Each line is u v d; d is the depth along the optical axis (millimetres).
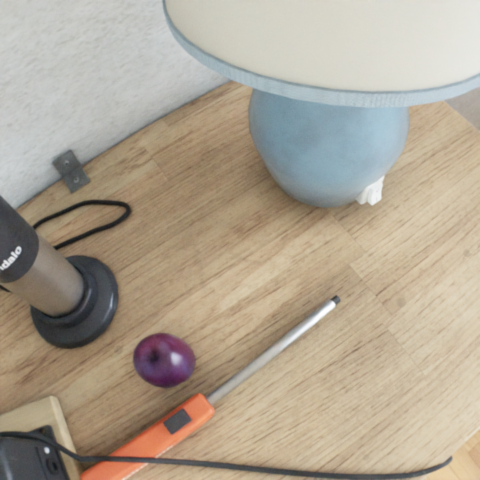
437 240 380
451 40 163
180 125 470
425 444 305
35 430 321
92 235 419
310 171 327
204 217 415
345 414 324
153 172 445
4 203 248
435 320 348
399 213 396
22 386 358
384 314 356
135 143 465
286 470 305
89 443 331
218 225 409
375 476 295
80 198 441
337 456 310
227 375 348
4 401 352
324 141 303
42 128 393
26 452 268
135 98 438
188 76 457
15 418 330
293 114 298
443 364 331
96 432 335
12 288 287
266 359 334
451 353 334
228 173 434
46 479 273
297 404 332
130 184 441
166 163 448
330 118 288
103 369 359
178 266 395
